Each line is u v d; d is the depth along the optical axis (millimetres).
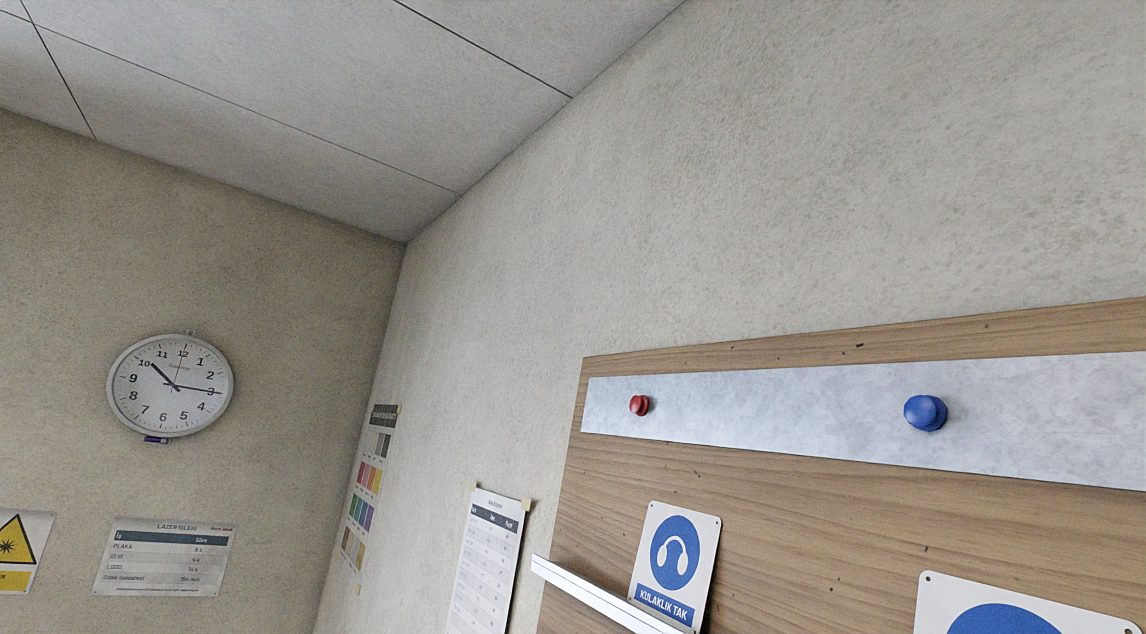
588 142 940
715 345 544
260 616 1725
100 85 1290
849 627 372
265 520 1751
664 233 688
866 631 362
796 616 405
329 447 1864
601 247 814
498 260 1173
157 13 1004
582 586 572
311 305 1868
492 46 943
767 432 464
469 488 983
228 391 1692
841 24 528
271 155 1504
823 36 544
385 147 1353
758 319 525
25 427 1478
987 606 310
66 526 1505
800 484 429
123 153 1632
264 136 1402
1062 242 337
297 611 1779
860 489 388
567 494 701
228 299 1743
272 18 966
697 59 721
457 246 1467
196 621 1639
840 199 480
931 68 438
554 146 1064
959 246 387
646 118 795
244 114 1310
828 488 408
